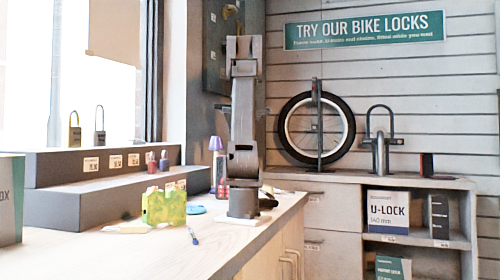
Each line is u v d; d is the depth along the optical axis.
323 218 2.195
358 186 2.140
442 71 2.340
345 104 2.354
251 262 0.810
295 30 2.655
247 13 2.354
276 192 1.335
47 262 0.624
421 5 2.400
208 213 1.006
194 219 0.937
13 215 0.718
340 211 2.166
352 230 2.139
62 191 0.823
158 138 1.566
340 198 2.170
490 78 2.253
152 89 1.560
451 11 2.341
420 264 2.315
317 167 2.573
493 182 2.220
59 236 0.775
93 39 1.258
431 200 2.068
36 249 0.690
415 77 2.390
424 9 2.392
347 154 2.503
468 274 2.046
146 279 0.557
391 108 2.427
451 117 2.311
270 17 2.730
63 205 0.817
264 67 2.691
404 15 2.422
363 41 2.498
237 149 0.968
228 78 1.103
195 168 1.354
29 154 0.857
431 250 2.299
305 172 2.339
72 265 0.611
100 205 0.862
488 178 2.230
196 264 0.622
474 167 2.256
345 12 2.555
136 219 0.930
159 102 1.578
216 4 1.825
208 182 1.413
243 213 0.898
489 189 2.225
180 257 0.656
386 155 2.294
